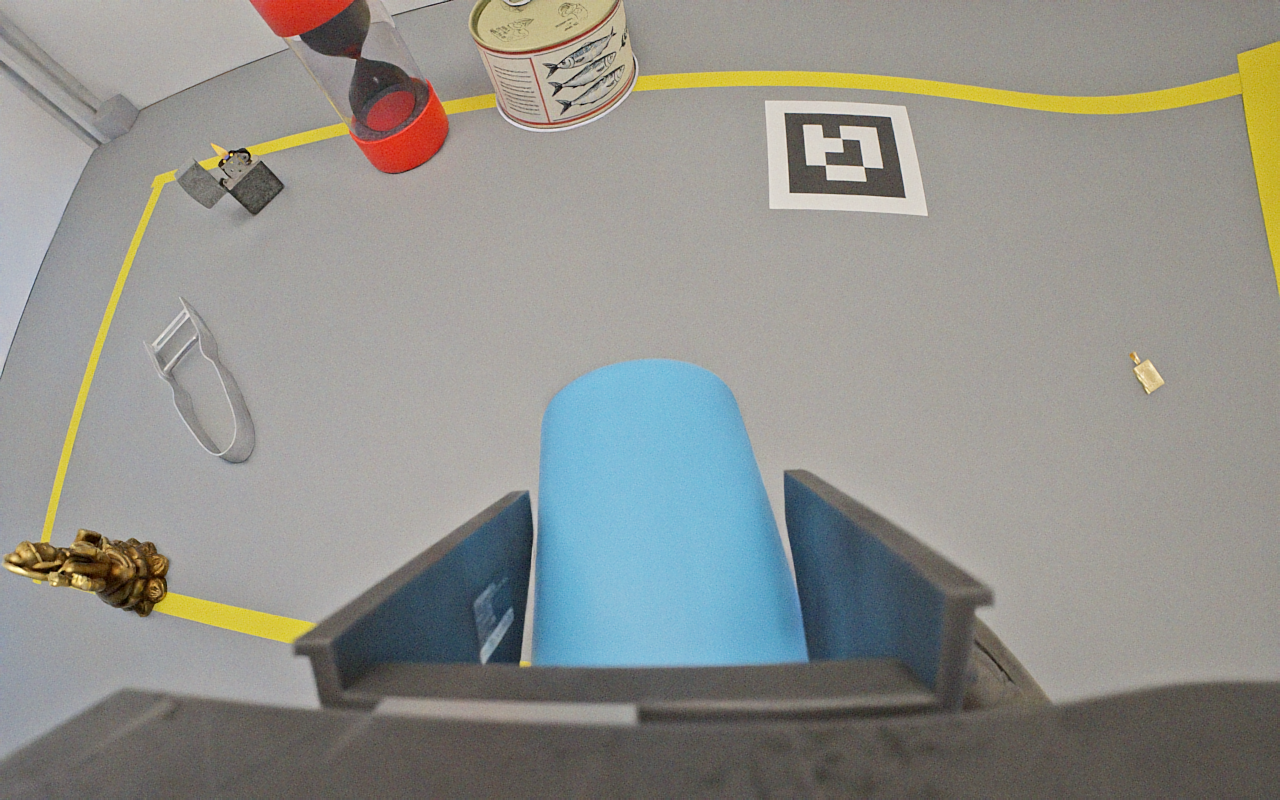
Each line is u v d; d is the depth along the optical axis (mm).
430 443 337
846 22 308
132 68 506
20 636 436
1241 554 184
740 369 288
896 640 53
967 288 256
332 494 352
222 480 386
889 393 261
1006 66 265
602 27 293
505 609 102
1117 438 216
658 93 340
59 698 403
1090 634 207
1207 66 226
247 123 479
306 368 381
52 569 321
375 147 368
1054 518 223
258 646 348
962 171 266
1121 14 246
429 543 324
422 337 355
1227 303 203
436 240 369
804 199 295
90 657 398
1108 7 249
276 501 366
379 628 59
